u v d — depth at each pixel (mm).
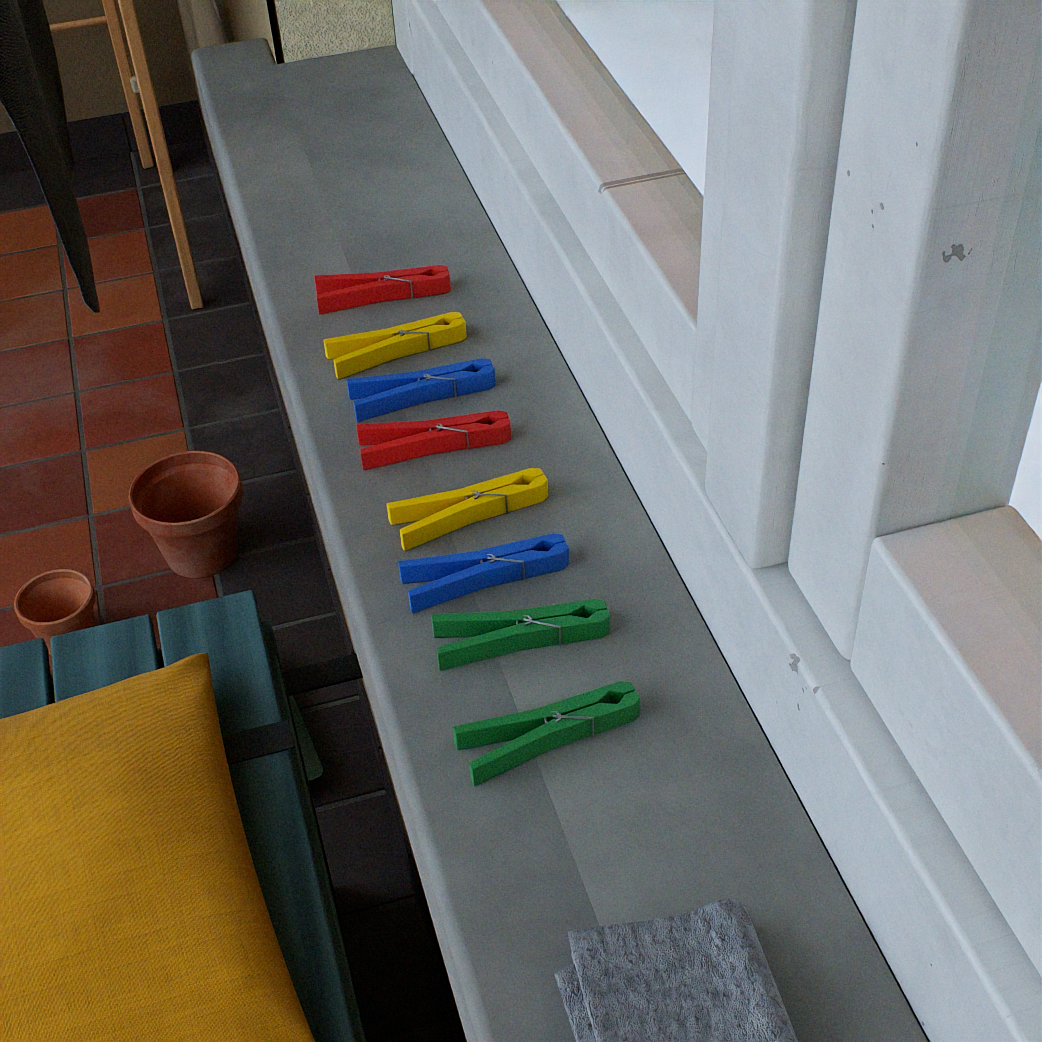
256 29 1118
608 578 636
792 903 515
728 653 595
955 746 440
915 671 456
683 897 519
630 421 660
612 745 569
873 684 491
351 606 636
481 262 822
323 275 799
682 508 611
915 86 373
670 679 593
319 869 1122
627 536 655
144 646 1255
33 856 1030
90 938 981
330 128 944
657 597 627
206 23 1804
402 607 628
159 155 2258
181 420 2243
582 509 669
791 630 528
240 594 1296
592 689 590
